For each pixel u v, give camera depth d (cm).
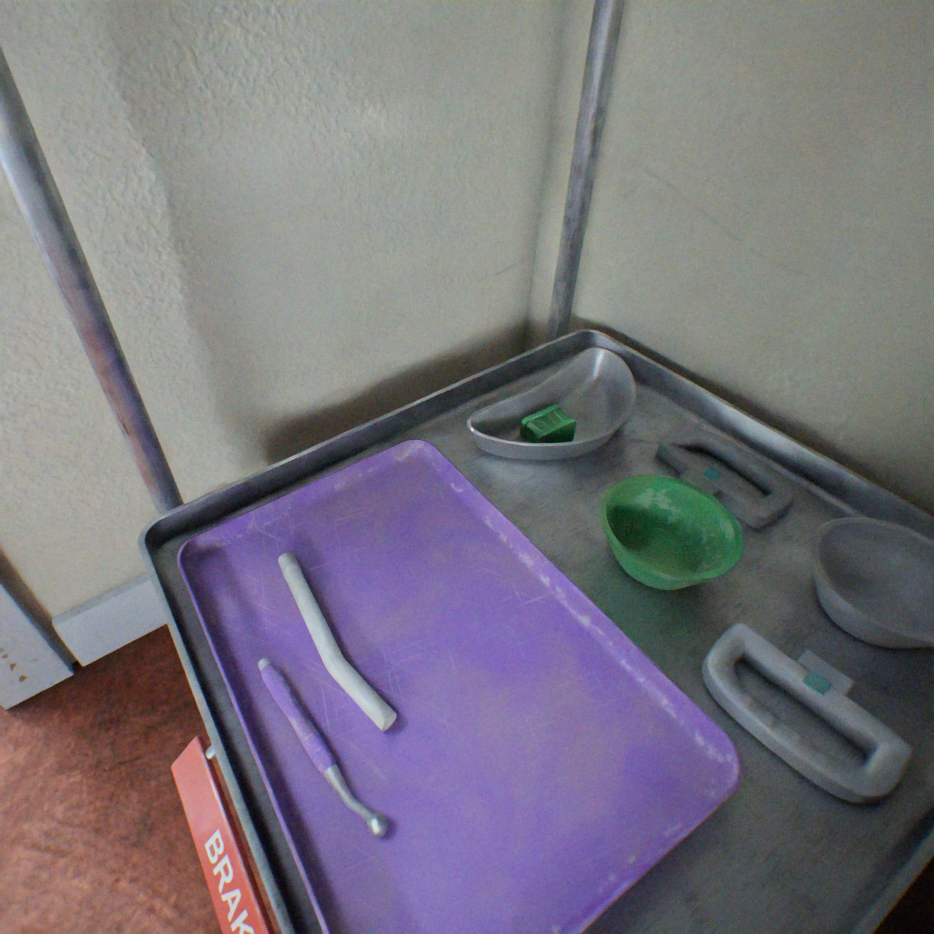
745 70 47.7
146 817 58.8
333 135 53.8
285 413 68.5
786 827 33.5
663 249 60.2
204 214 51.5
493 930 30.6
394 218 62.1
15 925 53.0
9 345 48.9
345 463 57.7
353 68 51.6
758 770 35.7
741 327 56.3
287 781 36.5
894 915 49.8
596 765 36.1
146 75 43.9
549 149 67.9
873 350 47.5
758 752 36.4
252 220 54.1
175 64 44.5
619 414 59.4
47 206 33.9
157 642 73.1
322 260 60.2
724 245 54.7
